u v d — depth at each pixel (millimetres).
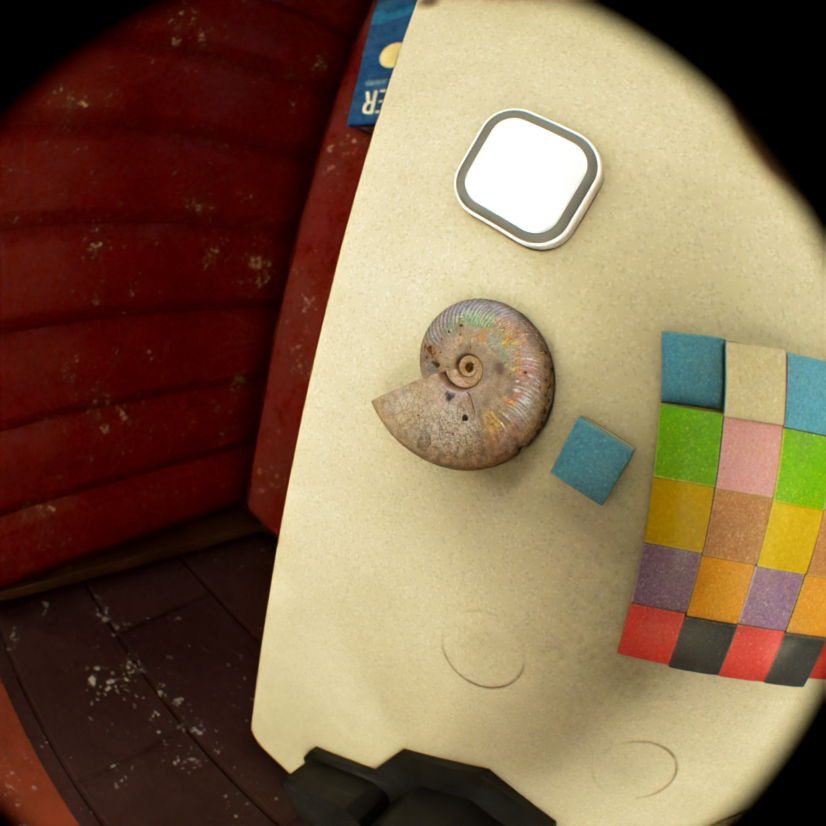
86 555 701
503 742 291
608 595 226
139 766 463
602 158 173
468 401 232
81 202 426
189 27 358
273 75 515
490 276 231
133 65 347
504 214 207
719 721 184
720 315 160
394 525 311
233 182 582
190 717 565
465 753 316
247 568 878
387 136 244
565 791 263
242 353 776
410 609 318
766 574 151
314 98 586
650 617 195
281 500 863
